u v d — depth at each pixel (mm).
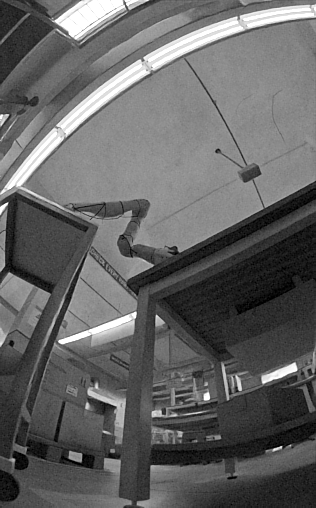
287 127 2605
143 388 448
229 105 2500
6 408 191
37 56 1270
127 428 366
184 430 2981
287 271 741
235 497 247
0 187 3099
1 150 2437
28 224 663
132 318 3874
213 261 654
